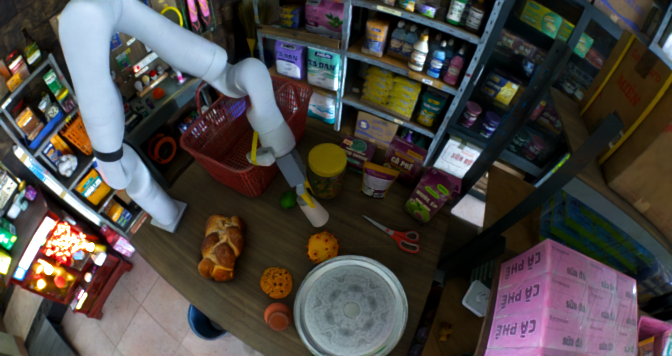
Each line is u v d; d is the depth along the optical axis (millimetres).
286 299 624
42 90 694
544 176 1438
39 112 721
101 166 403
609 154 268
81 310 994
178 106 1481
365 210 798
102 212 1423
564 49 361
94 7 160
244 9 1845
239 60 2188
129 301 1304
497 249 459
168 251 664
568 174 286
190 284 616
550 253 301
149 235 685
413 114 1836
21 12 341
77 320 1083
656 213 200
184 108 1939
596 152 231
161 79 1496
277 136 499
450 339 571
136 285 1385
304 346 554
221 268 612
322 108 2151
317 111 2212
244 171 608
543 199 349
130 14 241
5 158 542
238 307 598
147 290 1383
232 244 657
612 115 183
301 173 558
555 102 396
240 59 2208
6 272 459
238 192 808
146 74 1402
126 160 474
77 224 1071
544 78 443
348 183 855
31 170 716
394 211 802
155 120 1342
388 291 624
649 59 151
